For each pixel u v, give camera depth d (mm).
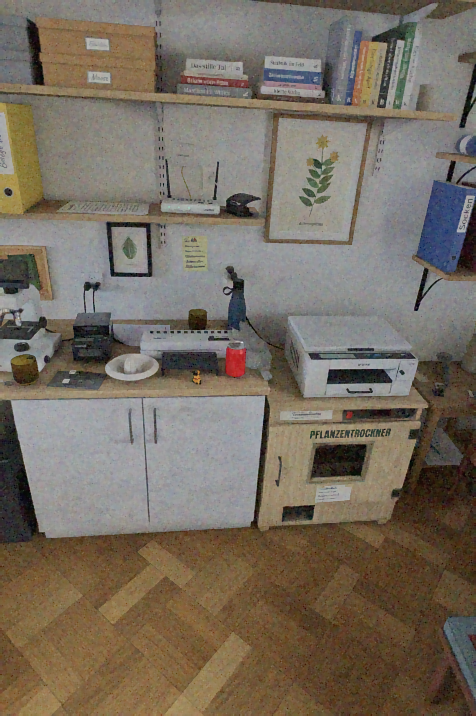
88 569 1751
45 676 1410
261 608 1649
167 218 1564
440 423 2521
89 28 1295
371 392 1682
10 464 1715
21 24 1274
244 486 1795
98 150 1683
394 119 1660
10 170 1414
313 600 1688
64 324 1925
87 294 1937
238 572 1776
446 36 1641
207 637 1546
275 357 1979
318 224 1891
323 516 1958
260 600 1677
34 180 1605
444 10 1479
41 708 1333
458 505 2160
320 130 1721
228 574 1766
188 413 1598
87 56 1326
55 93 1354
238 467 1744
